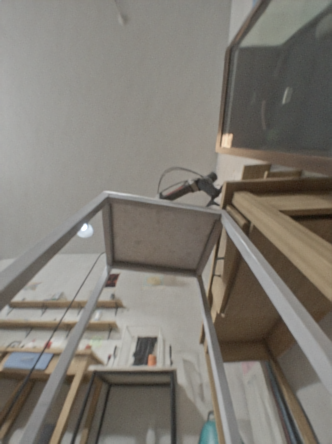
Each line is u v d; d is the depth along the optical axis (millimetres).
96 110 1930
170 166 2296
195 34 1531
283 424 824
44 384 1476
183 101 1856
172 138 2088
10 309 2244
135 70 1707
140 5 1425
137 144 2141
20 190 2579
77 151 2211
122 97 1850
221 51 1596
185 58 1639
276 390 966
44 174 2413
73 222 271
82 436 1134
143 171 2349
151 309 2164
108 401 1361
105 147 2173
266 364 1095
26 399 1360
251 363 1273
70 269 2973
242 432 1151
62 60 1665
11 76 1743
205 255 535
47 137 2115
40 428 229
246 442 1103
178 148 2155
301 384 810
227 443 253
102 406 1332
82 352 1269
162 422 1232
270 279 228
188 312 2094
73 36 1556
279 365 956
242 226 381
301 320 172
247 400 1245
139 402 1348
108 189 2528
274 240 282
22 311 2211
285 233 253
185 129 2023
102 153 2219
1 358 1277
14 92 1831
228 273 491
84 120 1994
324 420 661
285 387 861
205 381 1454
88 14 1464
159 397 1372
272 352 1011
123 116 1960
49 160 2290
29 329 1975
